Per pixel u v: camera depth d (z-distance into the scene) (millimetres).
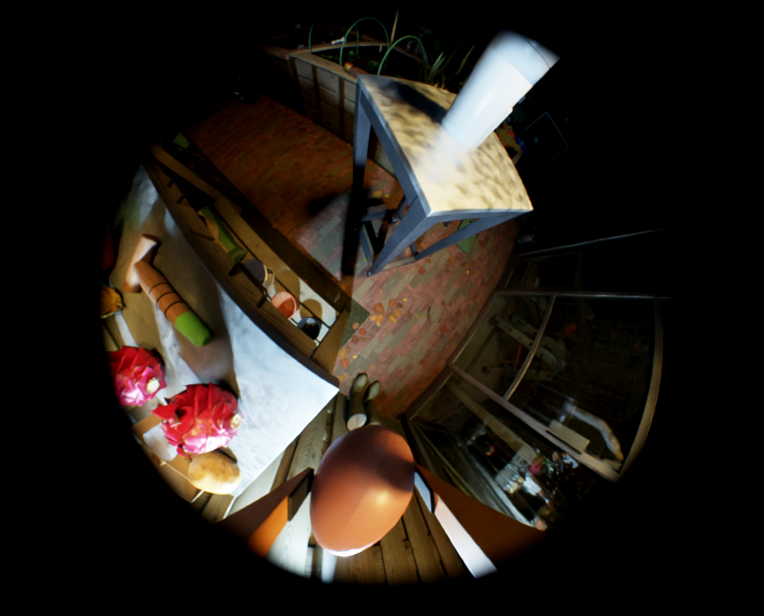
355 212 712
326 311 776
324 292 989
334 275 1004
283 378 157
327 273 988
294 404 160
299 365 163
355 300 1053
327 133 884
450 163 173
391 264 900
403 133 150
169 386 86
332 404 875
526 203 236
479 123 135
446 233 1238
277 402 152
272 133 724
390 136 155
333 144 913
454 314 1287
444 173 170
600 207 1712
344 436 63
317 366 190
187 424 52
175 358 96
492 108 103
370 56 450
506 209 214
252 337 144
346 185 983
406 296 1153
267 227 835
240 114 554
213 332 124
